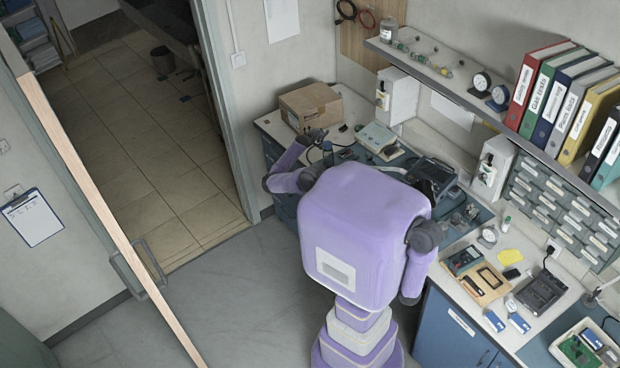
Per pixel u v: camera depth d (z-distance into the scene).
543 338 1.916
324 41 2.492
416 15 1.942
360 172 1.645
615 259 1.864
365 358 2.376
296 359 2.887
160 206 3.497
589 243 1.812
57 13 4.314
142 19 3.504
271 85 2.528
